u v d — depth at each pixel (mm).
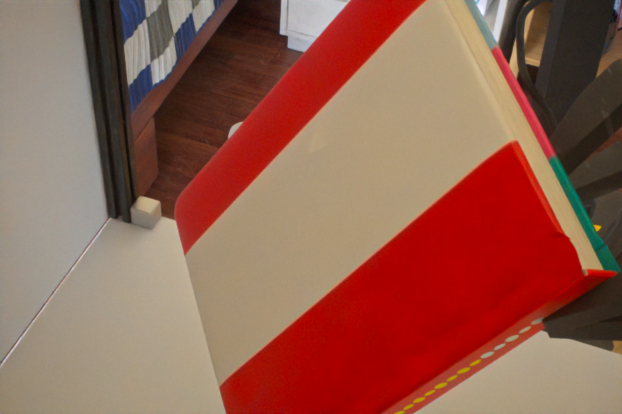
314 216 395
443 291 335
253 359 417
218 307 443
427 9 357
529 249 309
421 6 359
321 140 397
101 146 688
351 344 369
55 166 633
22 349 642
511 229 314
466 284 328
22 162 588
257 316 418
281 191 415
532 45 2336
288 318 401
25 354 639
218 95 2355
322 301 385
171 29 1854
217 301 444
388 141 365
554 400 636
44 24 568
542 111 657
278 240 412
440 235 338
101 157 696
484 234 323
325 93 399
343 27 395
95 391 621
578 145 339
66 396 616
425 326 341
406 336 348
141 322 666
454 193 335
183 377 633
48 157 620
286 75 424
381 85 371
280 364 402
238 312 430
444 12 351
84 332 657
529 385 644
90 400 615
